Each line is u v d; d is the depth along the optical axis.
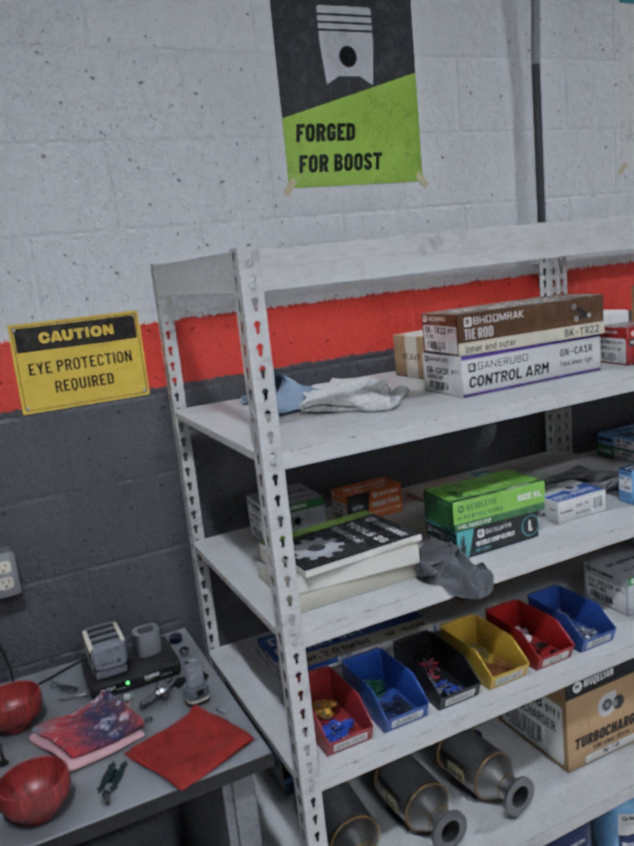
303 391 1.782
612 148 2.405
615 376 1.669
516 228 1.446
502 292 2.294
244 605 2.059
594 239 1.536
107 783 1.361
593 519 1.761
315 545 1.535
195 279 1.448
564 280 2.263
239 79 1.849
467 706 1.598
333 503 1.940
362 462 2.160
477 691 1.624
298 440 1.371
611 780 1.869
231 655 1.913
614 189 2.433
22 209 1.677
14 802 1.229
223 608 2.032
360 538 1.548
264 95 1.882
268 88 1.884
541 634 1.825
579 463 2.206
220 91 1.832
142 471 1.881
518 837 1.720
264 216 1.926
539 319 1.655
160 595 1.948
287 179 1.940
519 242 1.454
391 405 1.548
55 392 1.761
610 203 2.434
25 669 1.823
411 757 1.853
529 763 1.960
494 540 1.634
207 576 1.920
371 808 1.858
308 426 1.481
